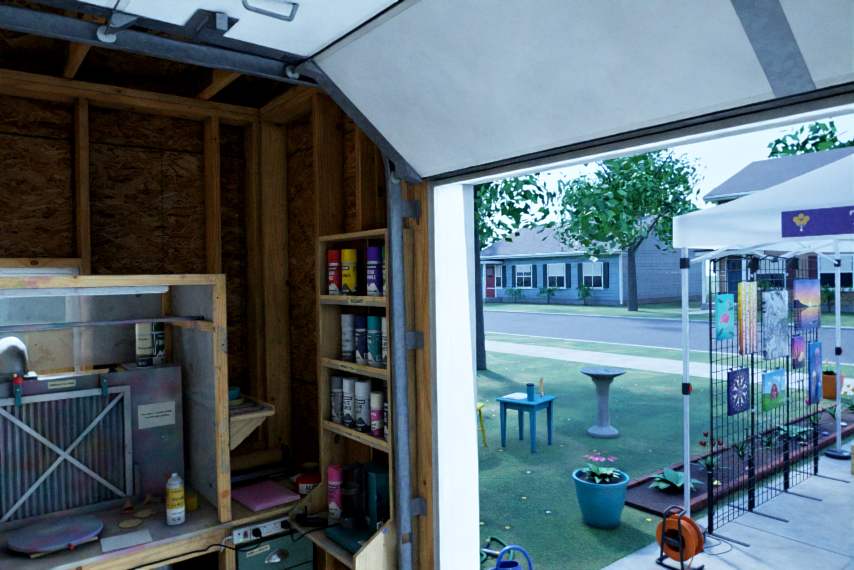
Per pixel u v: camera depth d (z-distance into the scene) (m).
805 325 4.959
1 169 2.695
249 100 3.400
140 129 3.051
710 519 4.082
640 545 3.941
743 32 1.094
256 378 3.289
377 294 2.275
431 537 2.156
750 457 4.445
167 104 2.997
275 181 3.304
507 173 1.840
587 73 1.348
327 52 1.749
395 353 2.101
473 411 2.242
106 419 2.486
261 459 2.823
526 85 1.470
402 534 2.171
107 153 2.959
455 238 2.191
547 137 1.586
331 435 2.571
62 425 2.394
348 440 2.589
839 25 1.002
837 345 5.691
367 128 1.972
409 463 2.147
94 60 2.965
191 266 3.204
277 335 3.308
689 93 1.259
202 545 2.281
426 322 2.155
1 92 2.666
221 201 3.302
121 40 1.594
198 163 3.227
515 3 1.288
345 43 1.676
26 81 2.635
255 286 3.275
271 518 2.444
